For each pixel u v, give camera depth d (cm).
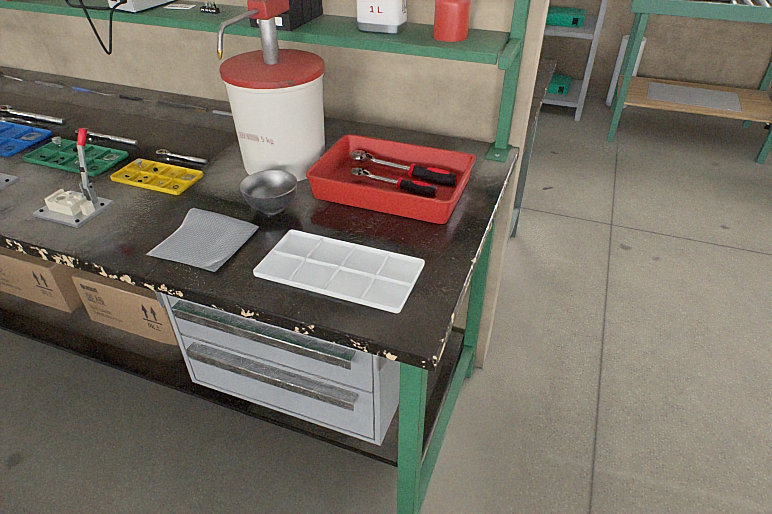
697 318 205.0
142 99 157.2
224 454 159.6
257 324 96.8
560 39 371.3
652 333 198.8
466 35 113.2
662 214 262.7
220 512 145.7
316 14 127.8
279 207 105.7
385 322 84.2
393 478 153.5
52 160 127.2
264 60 110.1
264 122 109.1
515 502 147.8
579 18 326.1
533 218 260.2
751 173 295.3
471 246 100.1
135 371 162.2
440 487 151.2
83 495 149.6
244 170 123.6
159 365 164.1
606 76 374.5
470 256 97.6
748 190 280.8
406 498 113.8
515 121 129.7
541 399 175.2
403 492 112.7
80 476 154.2
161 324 164.6
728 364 186.8
